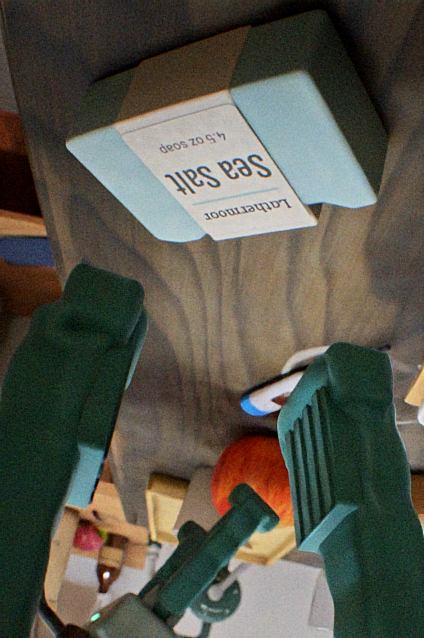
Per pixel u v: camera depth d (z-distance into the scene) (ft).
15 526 0.354
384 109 0.645
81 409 0.402
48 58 0.640
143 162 0.652
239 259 0.959
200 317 1.150
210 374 1.375
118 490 2.599
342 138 0.583
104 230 0.944
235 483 1.590
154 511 2.561
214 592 4.851
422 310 0.995
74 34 0.606
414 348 1.110
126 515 3.070
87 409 0.402
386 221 0.816
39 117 0.731
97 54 0.629
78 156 0.661
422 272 0.904
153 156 0.641
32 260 5.269
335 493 0.454
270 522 1.462
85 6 0.570
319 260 0.925
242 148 0.611
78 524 5.436
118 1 0.562
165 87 0.591
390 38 0.561
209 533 1.434
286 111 0.560
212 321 1.156
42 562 0.354
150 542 4.590
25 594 0.339
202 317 1.148
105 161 0.663
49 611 1.402
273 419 1.552
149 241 0.953
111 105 0.627
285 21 0.548
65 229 0.956
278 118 0.570
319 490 0.475
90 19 0.585
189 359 1.324
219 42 0.578
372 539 0.449
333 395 0.487
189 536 1.716
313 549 0.502
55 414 0.399
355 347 0.491
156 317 1.179
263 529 1.459
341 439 0.475
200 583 1.371
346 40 0.572
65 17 0.585
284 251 0.920
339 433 0.477
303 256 0.923
